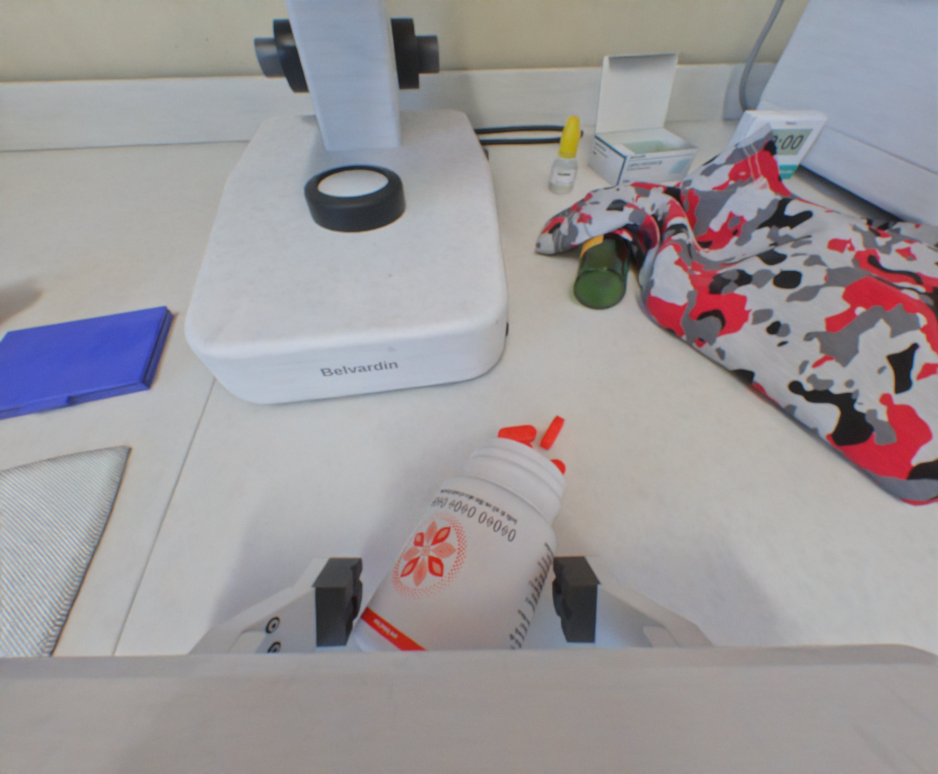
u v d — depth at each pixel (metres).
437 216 0.227
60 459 0.170
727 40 0.457
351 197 0.204
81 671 0.062
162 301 0.249
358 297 0.175
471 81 0.433
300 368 0.167
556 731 0.053
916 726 0.055
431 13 0.396
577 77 0.447
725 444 0.182
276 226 0.217
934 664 0.066
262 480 0.168
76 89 0.384
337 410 0.193
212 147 0.429
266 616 0.086
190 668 0.063
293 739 0.052
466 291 0.179
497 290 0.180
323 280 0.184
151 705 0.056
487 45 0.424
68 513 0.154
